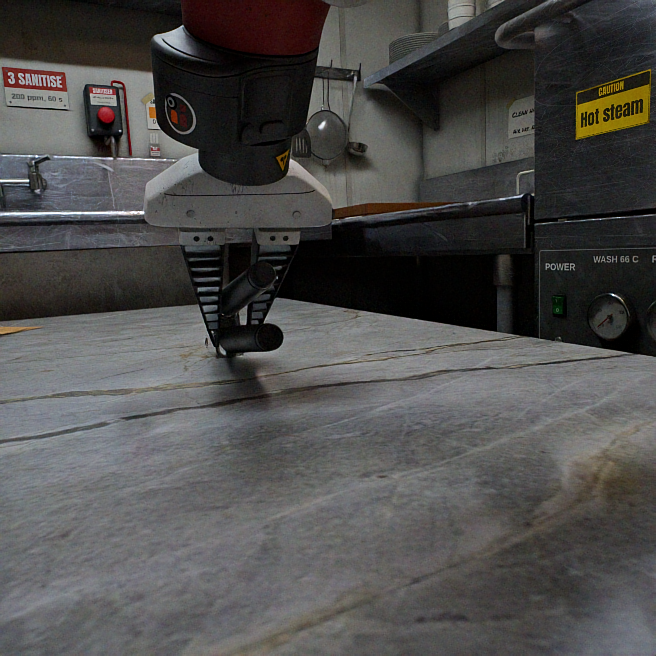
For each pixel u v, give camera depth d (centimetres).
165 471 25.9
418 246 127.3
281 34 31.6
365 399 36.4
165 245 132.5
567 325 94.0
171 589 16.8
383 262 239.1
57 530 20.8
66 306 124.4
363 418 32.4
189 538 19.7
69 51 178.4
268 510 21.5
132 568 18.0
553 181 93.5
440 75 218.5
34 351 62.6
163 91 32.5
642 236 81.0
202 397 38.9
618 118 82.3
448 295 237.8
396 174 237.7
